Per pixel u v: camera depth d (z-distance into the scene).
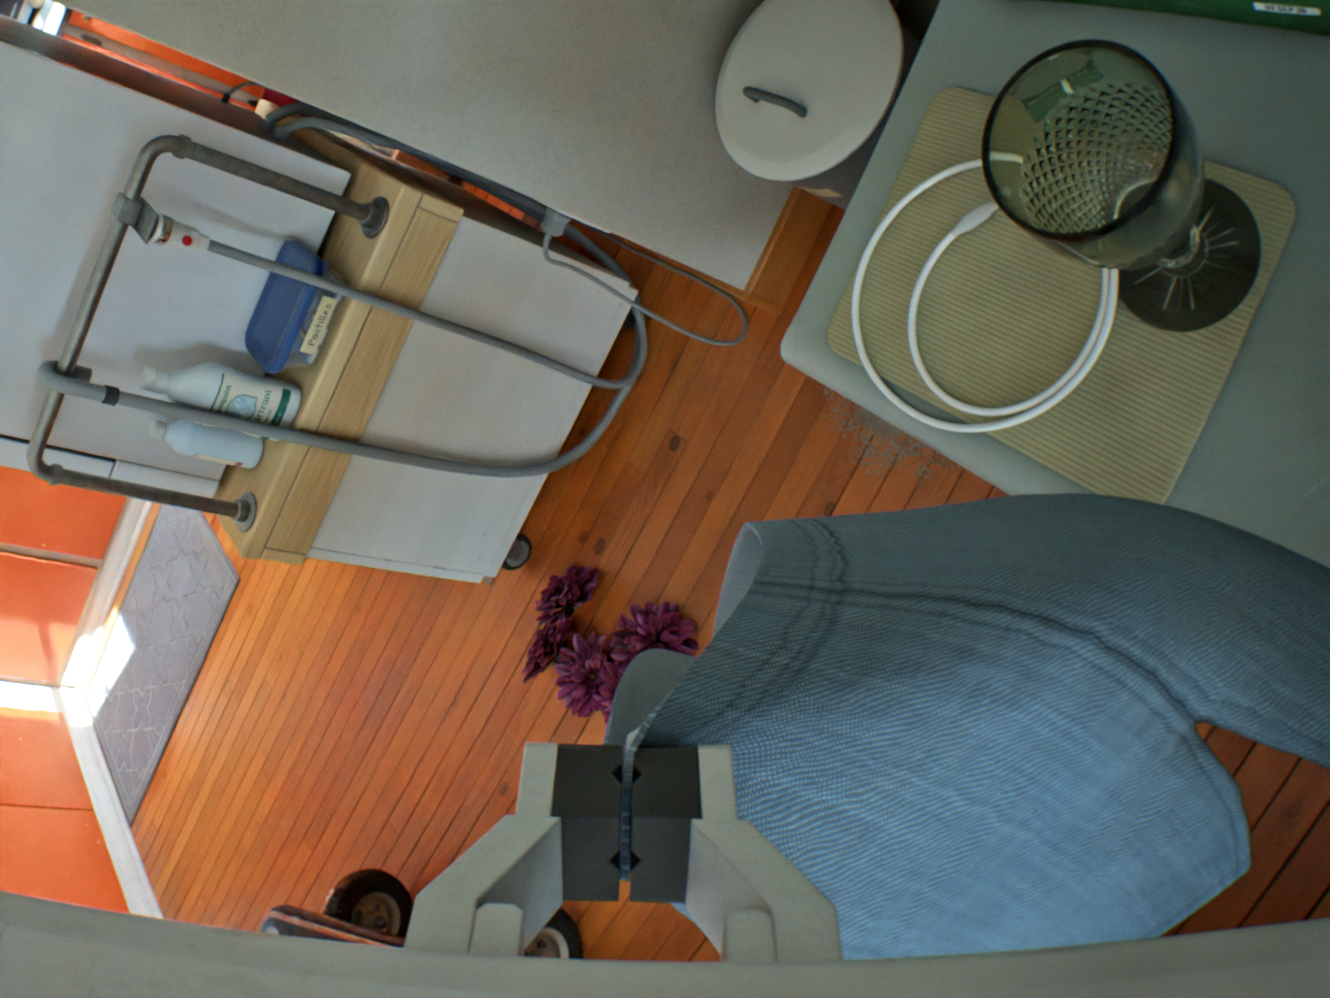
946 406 0.559
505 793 1.881
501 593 2.036
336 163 1.690
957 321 0.566
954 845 0.190
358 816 2.203
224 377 1.520
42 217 1.431
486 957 0.110
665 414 1.820
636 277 1.960
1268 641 0.246
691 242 1.542
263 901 2.401
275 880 2.384
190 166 1.498
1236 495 0.420
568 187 1.407
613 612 1.797
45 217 1.433
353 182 1.630
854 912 0.183
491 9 1.260
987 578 0.226
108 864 2.881
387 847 2.100
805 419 1.585
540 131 1.356
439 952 0.111
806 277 1.648
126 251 1.503
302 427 1.585
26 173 1.399
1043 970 0.093
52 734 3.321
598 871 0.142
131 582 3.442
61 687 3.608
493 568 1.903
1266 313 0.426
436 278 1.606
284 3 1.149
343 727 2.330
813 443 1.562
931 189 0.599
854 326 0.618
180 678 3.002
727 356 1.741
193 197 1.517
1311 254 0.412
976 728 0.189
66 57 1.472
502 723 1.938
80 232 1.463
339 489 1.674
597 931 1.621
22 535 3.307
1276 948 0.087
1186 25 0.485
